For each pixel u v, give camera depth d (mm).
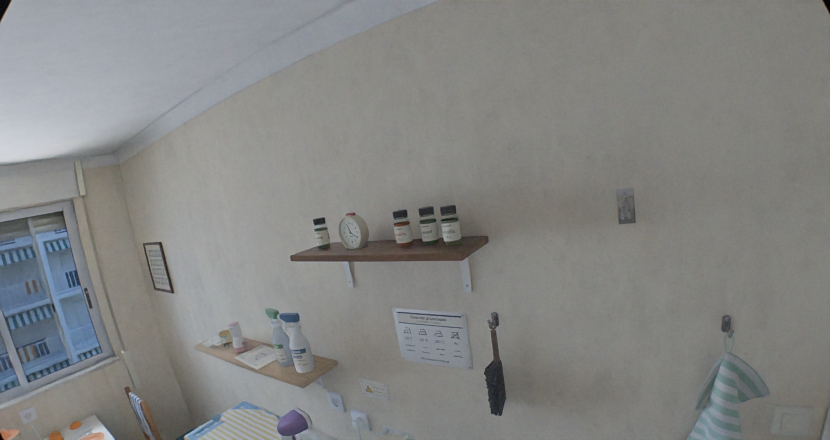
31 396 1702
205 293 1901
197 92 1468
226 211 1615
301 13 999
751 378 683
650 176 762
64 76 915
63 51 778
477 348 1085
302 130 1265
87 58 861
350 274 1276
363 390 1381
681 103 695
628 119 761
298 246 1396
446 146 1004
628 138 770
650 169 759
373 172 1145
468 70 927
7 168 1674
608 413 912
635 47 717
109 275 2211
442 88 974
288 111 1283
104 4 652
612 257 841
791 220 616
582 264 882
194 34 946
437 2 925
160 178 1945
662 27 677
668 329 798
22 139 1341
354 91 1120
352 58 1099
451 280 1083
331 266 1325
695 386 780
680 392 802
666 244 770
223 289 1778
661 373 822
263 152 1397
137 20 765
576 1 756
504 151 926
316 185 1281
